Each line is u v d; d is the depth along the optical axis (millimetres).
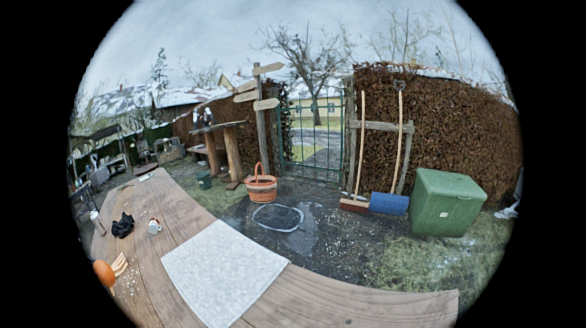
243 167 3111
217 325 110
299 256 1021
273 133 2263
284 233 1288
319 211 1582
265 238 1226
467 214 587
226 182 2387
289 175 2402
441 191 741
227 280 221
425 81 1020
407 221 1173
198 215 441
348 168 1823
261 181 1987
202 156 4205
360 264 862
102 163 2110
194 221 407
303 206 1696
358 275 772
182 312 109
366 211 1429
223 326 112
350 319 133
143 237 267
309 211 1597
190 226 379
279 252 1068
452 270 415
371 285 661
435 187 786
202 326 97
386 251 913
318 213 1549
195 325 93
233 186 2159
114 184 2127
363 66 1342
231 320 130
